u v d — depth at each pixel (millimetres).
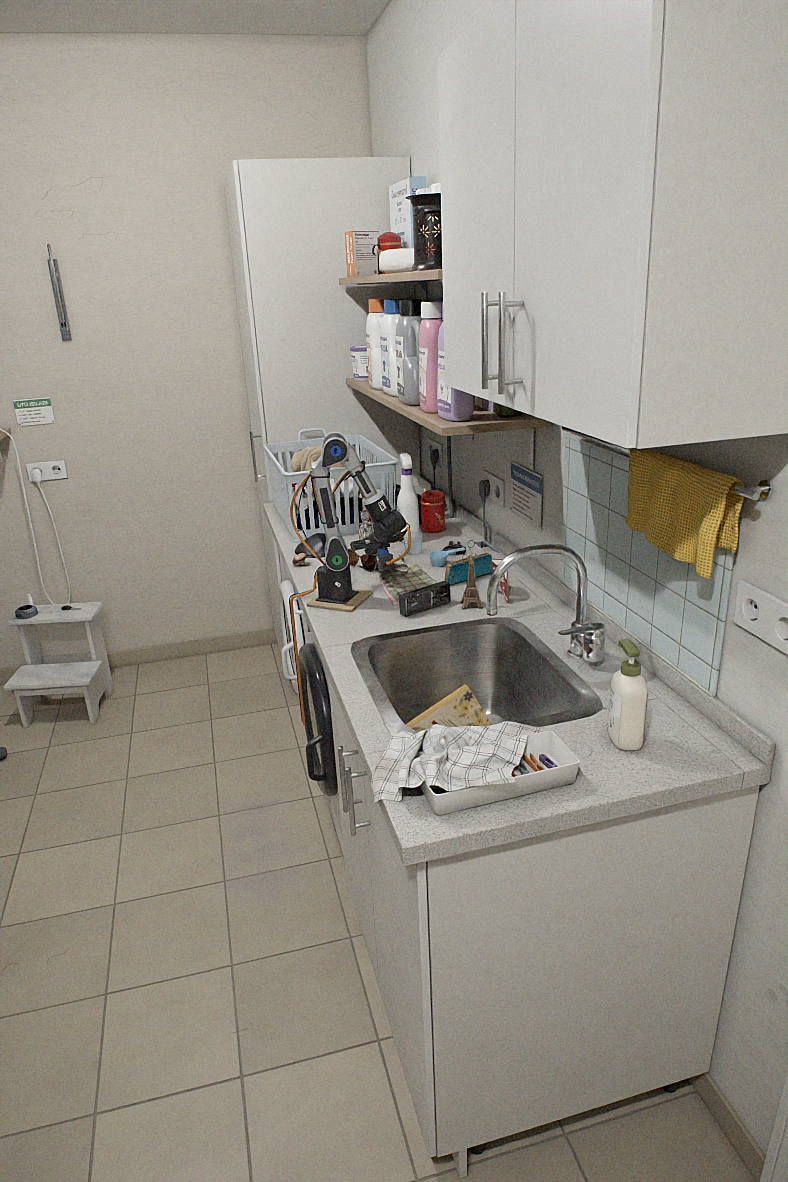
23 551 3437
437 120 2413
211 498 3569
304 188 2669
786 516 1188
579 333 1109
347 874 2165
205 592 3723
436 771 1227
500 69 1232
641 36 868
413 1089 1545
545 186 1144
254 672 3620
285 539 2582
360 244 2640
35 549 3359
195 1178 1547
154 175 3048
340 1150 1587
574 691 1561
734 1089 1534
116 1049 1828
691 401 1029
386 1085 1716
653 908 1376
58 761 2996
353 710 1529
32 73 2826
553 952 1350
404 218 2578
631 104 907
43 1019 1913
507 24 1185
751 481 1255
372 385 2568
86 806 2723
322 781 2237
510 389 1378
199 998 1955
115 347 3237
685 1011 1513
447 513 2776
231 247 3185
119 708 3362
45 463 3322
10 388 3190
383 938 1656
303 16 2792
